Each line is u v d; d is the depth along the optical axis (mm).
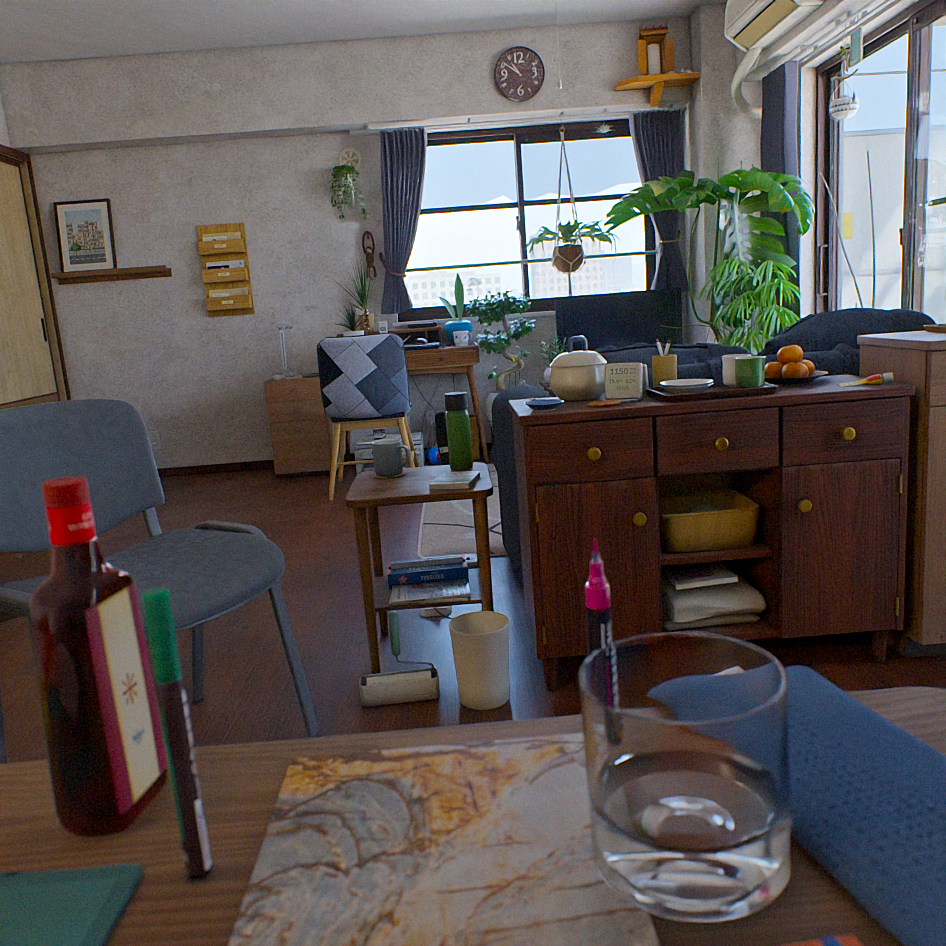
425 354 4947
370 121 4900
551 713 1969
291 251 5230
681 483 2276
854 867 345
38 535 1802
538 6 4496
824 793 392
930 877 332
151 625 353
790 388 2031
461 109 4904
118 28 4354
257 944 332
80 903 367
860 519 1986
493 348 4936
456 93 4886
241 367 5359
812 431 1940
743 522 2032
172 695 359
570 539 1971
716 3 4662
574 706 1995
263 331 5320
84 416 1916
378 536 2456
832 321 2575
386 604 2226
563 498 1951
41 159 5076
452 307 5247
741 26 4106
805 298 4665
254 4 4164
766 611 2097
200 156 5103
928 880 331
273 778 458
